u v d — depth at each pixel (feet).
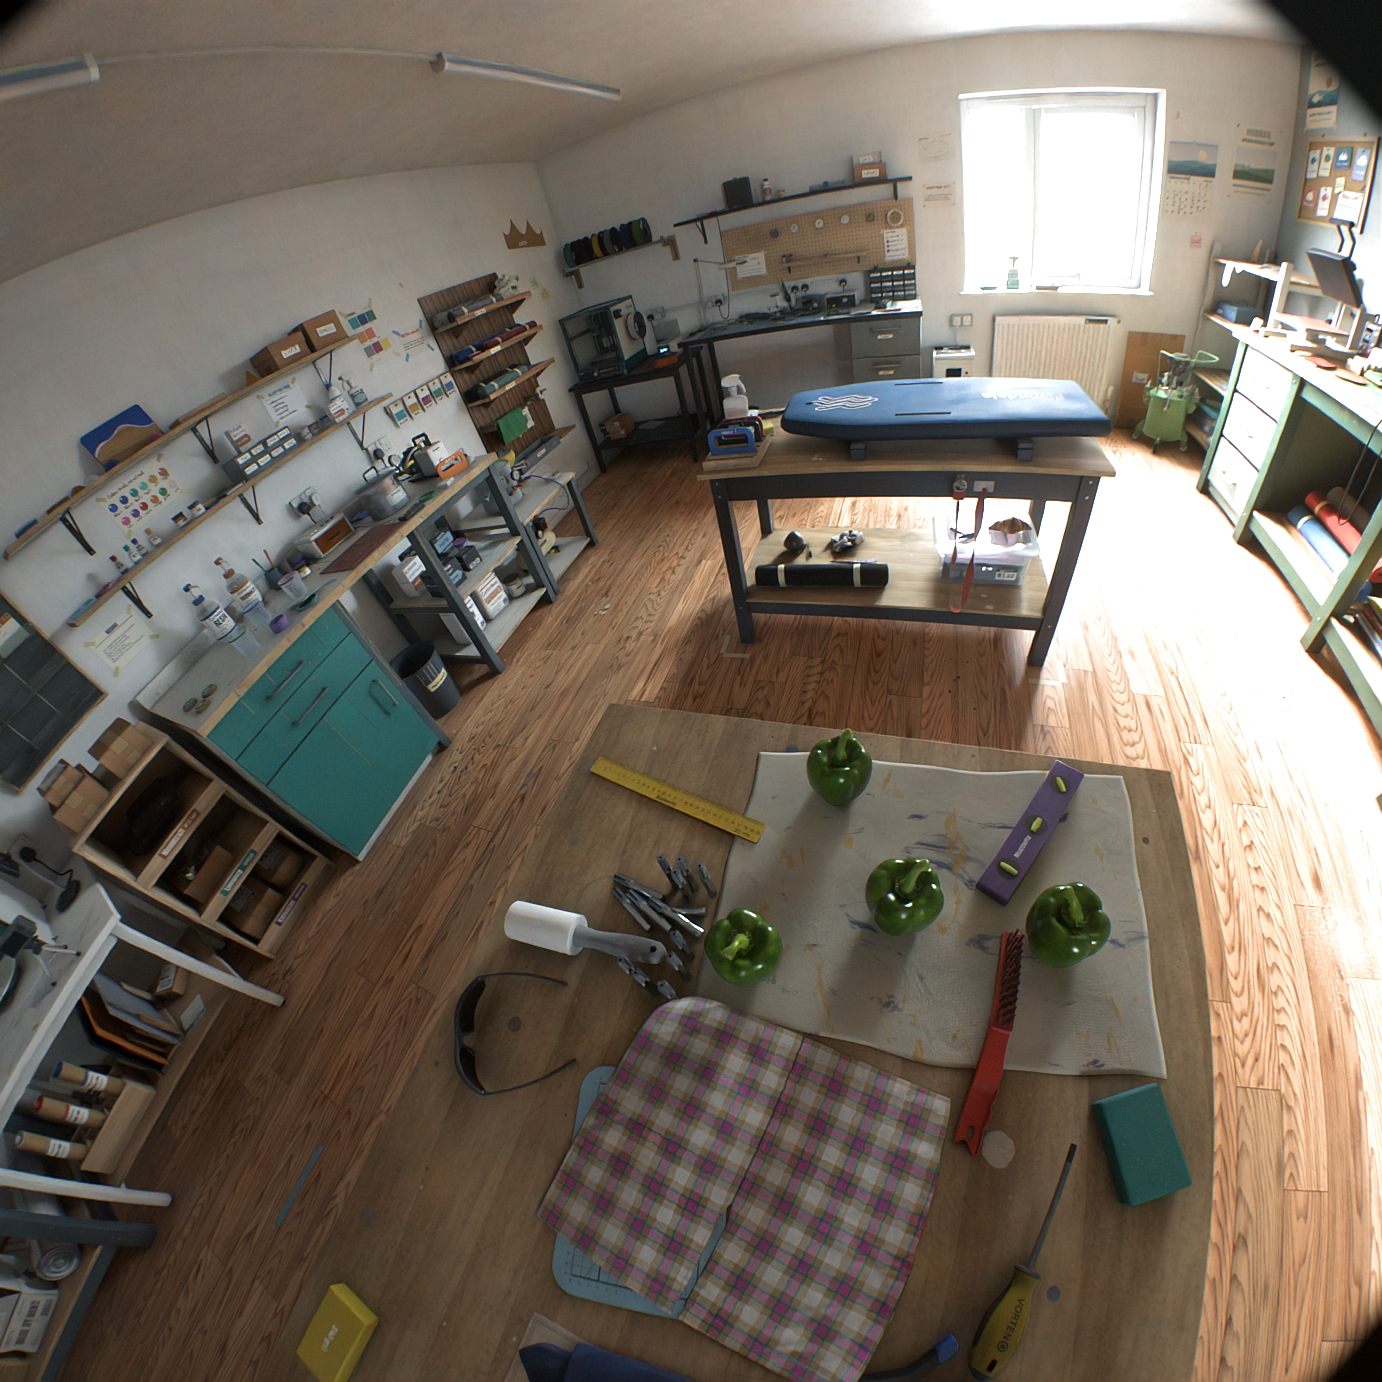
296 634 5.197
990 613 5.433
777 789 2.367
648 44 4.657
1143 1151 1.016
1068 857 1.751
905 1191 1.237
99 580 4.561
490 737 7.513
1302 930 2.873
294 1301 3.056
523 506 9.084
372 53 2.943
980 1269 1.025
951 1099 1.377
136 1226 3.382
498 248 9.091
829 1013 1.677
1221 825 3.740
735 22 4.365
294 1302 3.050
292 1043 4.939
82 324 3.682
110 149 2.274
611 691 7.451
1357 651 3.544
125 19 1.218
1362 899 2.724
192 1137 4.299
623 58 4.957
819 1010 1.694
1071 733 4.945
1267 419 4.797
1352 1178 1.624
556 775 6.650
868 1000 1.668
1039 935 1.449
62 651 4.251
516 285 9.124
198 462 5.352
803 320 9.070
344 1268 1.377
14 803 3.906
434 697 7.875
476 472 7.267
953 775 2.145
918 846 1.989
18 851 3.889
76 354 3.735
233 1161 4.064
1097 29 3.996
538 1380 1.061
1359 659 3.486
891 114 6.632
